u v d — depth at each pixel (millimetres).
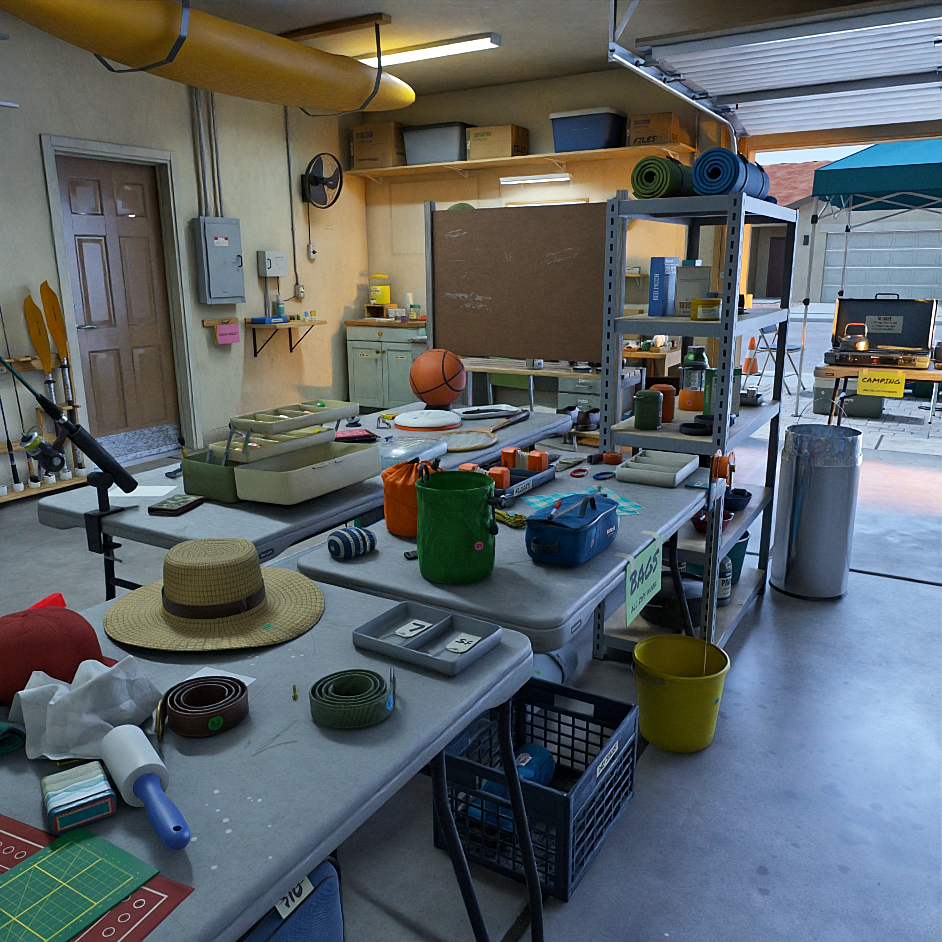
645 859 1847
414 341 6593
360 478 2135
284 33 5013
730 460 2114
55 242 4932
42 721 1015
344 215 7196
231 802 910
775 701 2508
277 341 6670
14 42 4602
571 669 2589
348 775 957
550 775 2077
